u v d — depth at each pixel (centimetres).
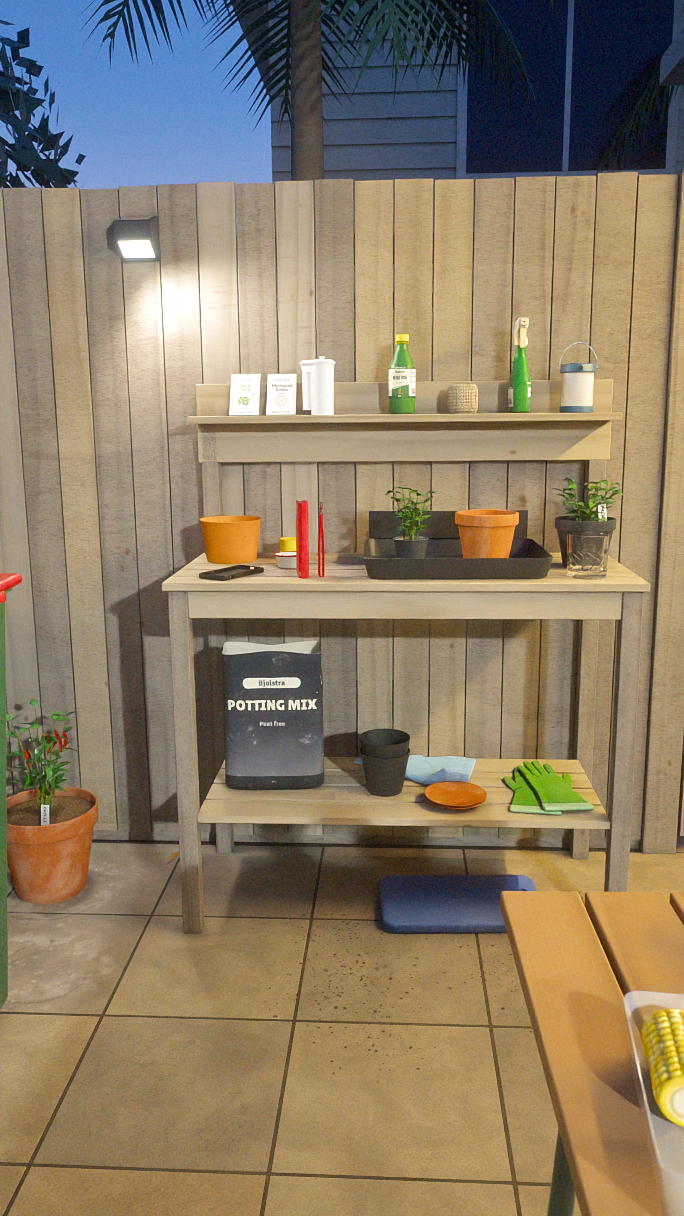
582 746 256.7
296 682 230.9
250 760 234.4
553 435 240.9
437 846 271.9
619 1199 61.2
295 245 240.8
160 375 249.1
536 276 238.8
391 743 239.1
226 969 212.4
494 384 239.3
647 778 261.6
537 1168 155.7
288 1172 155.4
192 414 250.5
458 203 236.4
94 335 248.0
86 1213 147.7
